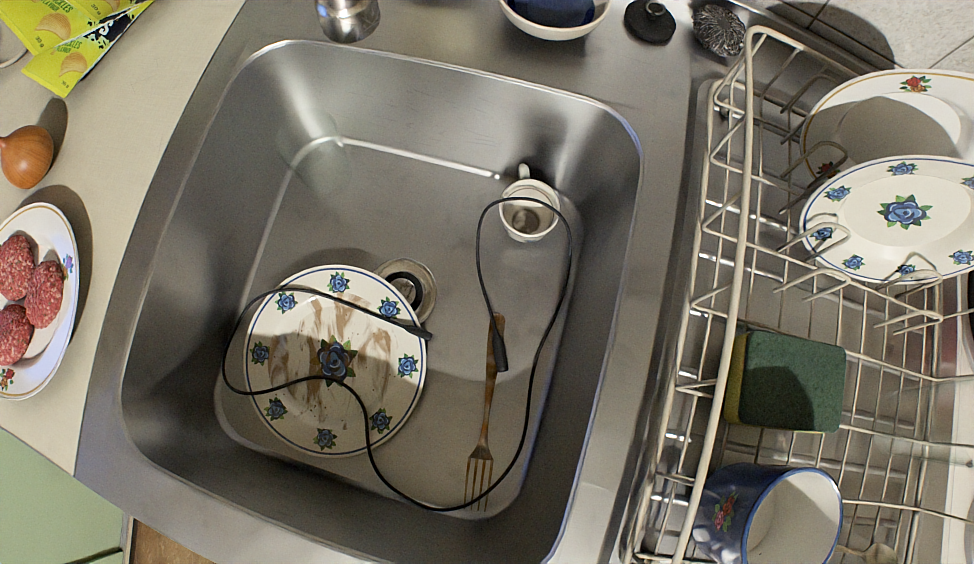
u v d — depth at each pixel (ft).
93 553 2.839
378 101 1.658
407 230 1.852
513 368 1.747
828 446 1.197
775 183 1.304
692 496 0.876
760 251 1.321
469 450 1.685
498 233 1.852
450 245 1.841
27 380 1.131
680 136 1.370
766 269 1.303
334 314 1.764
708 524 0.992
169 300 1.384
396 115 1.712
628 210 1.375
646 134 1.370
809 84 1.188
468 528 1.537
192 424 1.520
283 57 1.497
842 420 1.212
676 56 1.434
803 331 1.271
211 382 1.690
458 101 1.558
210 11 1.482
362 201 1.876
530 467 1.647
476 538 1.450
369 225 1.856
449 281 1.812
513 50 1.426
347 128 1.866
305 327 1.753
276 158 1.801
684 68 1.425
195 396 1.591
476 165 1.889
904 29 1.153
